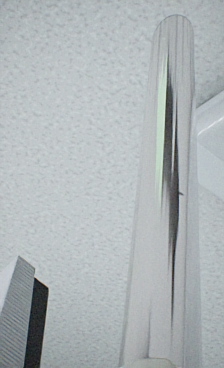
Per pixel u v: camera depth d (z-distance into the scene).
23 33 0.251
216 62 0.247
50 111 0.271
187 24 0.183
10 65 0.260
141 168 0.128
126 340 0.093
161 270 0.101
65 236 0.312
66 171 0.288
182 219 0.112
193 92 0.154
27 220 0.309
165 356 0.088
